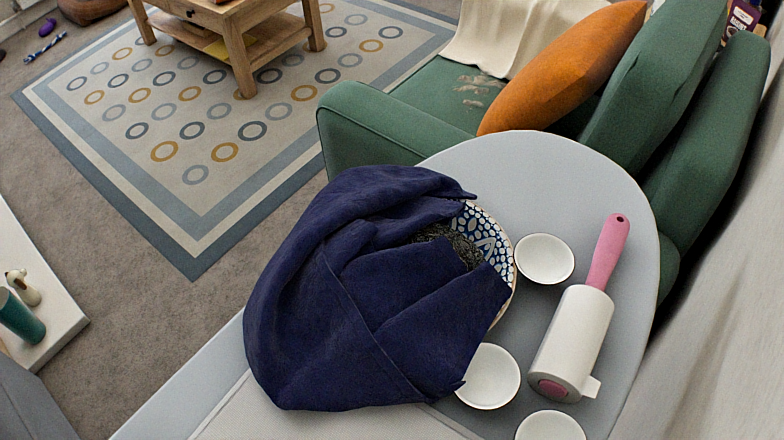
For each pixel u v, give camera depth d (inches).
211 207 69.67
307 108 81.99
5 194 74.28
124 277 63.24
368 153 44.95
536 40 55.27
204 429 17.05
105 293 61.76
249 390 17.96
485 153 25.18
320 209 20.17
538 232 22.07
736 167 30.74
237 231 66.85
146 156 77.01
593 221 22.32
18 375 45.23
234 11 70.94
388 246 18.81
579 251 21.36
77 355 56.24
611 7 41.67
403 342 16.71
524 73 42.77
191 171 74.31
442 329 17.34
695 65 31.99
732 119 32.24
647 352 36.45
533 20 54.59
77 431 50.29
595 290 17.83
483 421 17.15
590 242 21.62
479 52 59.75
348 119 44.78
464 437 16.66
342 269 18.10
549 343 17.03
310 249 18.60
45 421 41.98
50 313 57.96
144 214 69.45
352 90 46.08
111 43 100.92
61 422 46.37
